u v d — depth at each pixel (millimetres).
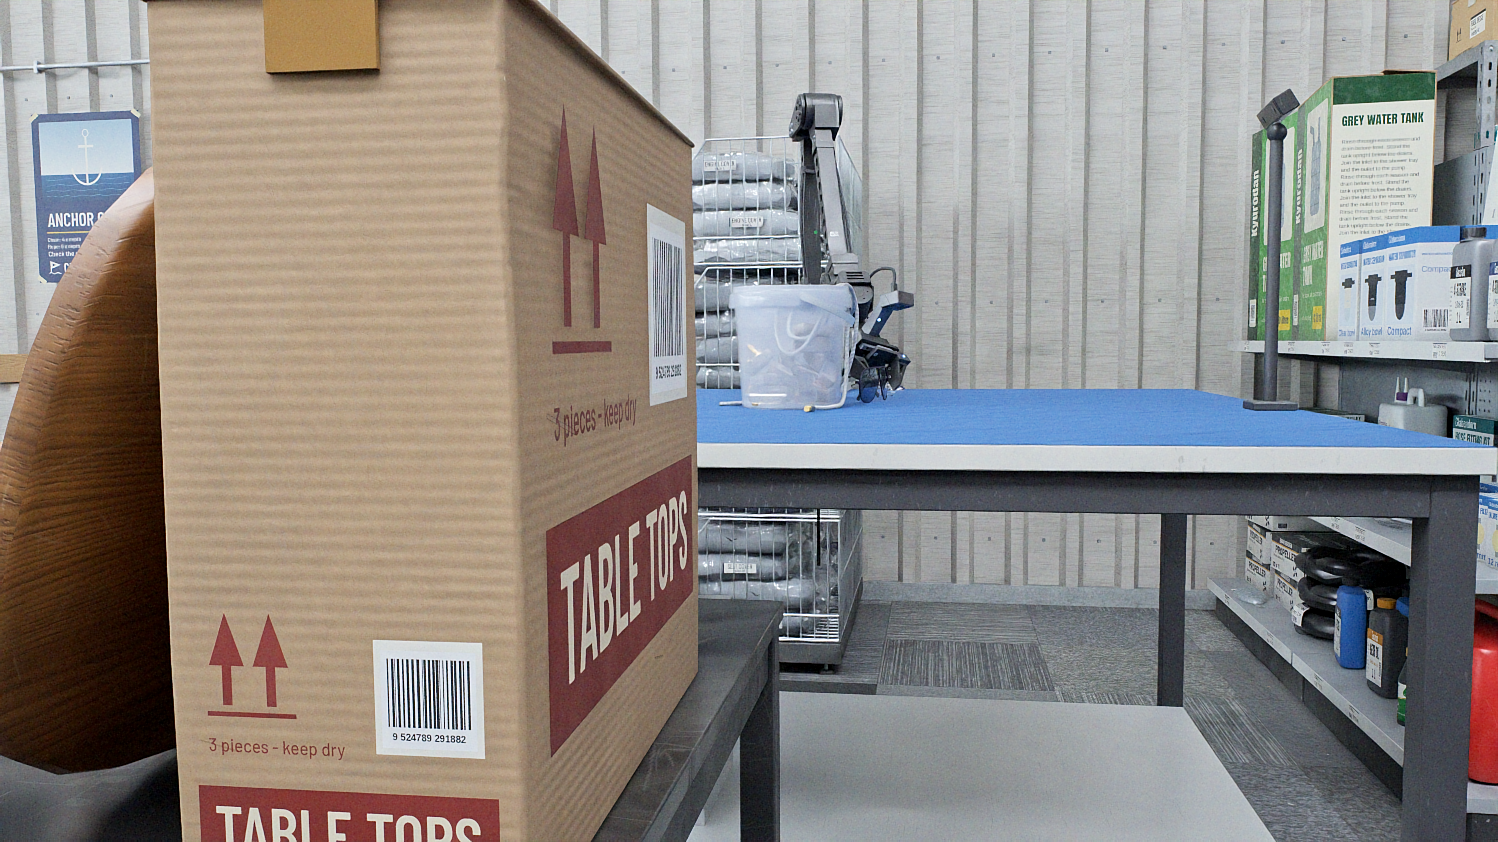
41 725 566
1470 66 3741
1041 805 1867
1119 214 4162
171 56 474
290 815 491
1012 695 3196
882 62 4256
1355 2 3984
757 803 1100
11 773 681
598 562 583
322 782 489
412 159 466
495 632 473
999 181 4221
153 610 627
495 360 465
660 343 728
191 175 477
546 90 513
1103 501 1149
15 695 539
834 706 2380
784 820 1816
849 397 2108
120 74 4752
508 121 460
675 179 784
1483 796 2124
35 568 522
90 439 528
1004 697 3178
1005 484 1162
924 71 4234
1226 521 4183
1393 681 2683
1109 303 4191
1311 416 1517
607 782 607
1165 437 1214
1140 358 4173
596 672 580
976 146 4220
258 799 492
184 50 474
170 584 491
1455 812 1121
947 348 4296
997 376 4275
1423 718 1119
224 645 489
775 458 1186
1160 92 4108
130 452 560
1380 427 1326
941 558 4359
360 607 480
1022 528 4270
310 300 475
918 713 2331
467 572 473
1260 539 3825
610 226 620
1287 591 3575
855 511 4005
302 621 484
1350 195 3035
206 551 487
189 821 499
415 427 472
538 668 490
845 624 3564
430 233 468
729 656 922
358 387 473
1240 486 1128
